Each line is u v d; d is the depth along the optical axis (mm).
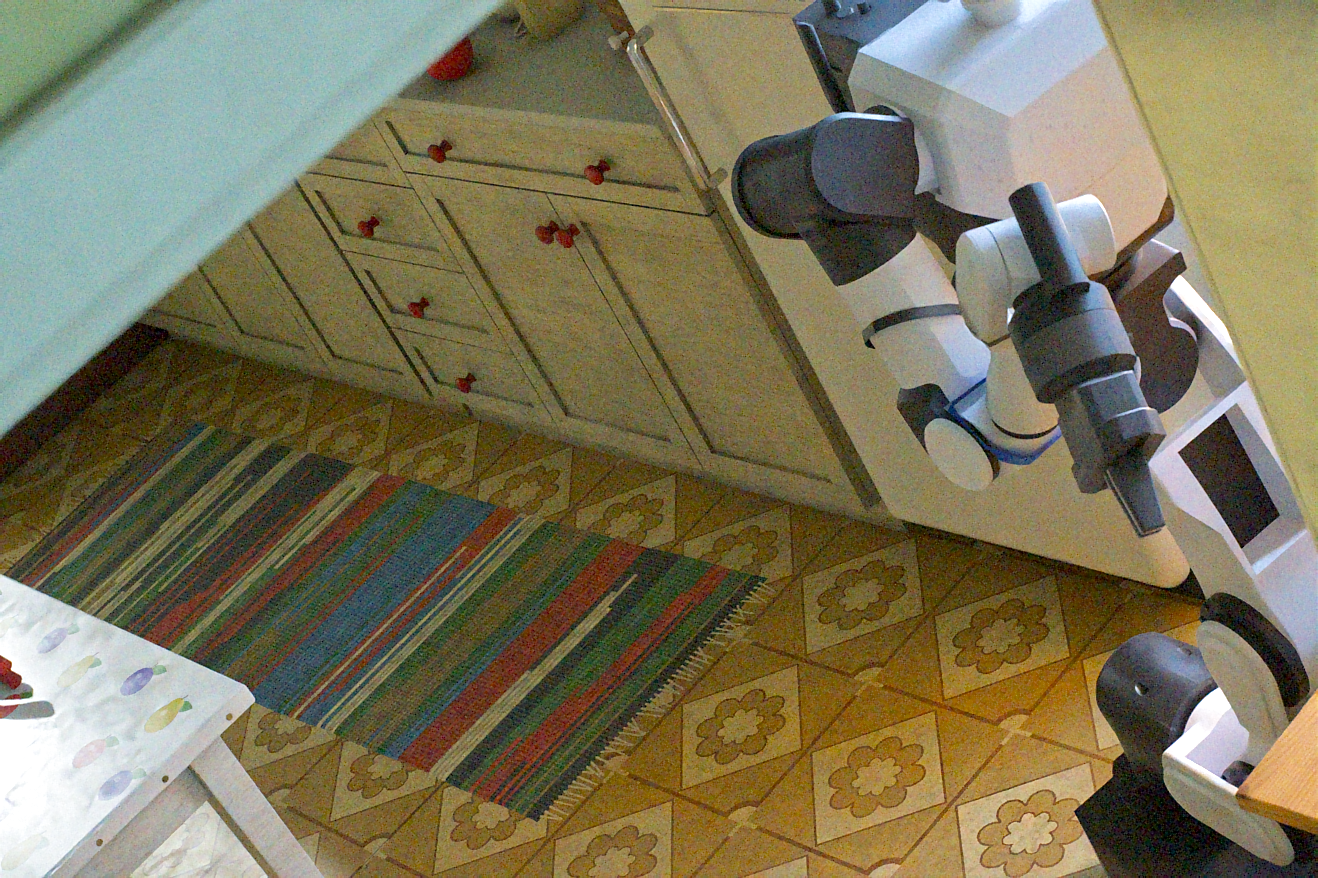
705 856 3762
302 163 802
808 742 3859
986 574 3982
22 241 740
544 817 3993
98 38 764
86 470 5627
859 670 3938
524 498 4744
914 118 2328
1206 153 1360
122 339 5898
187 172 772
